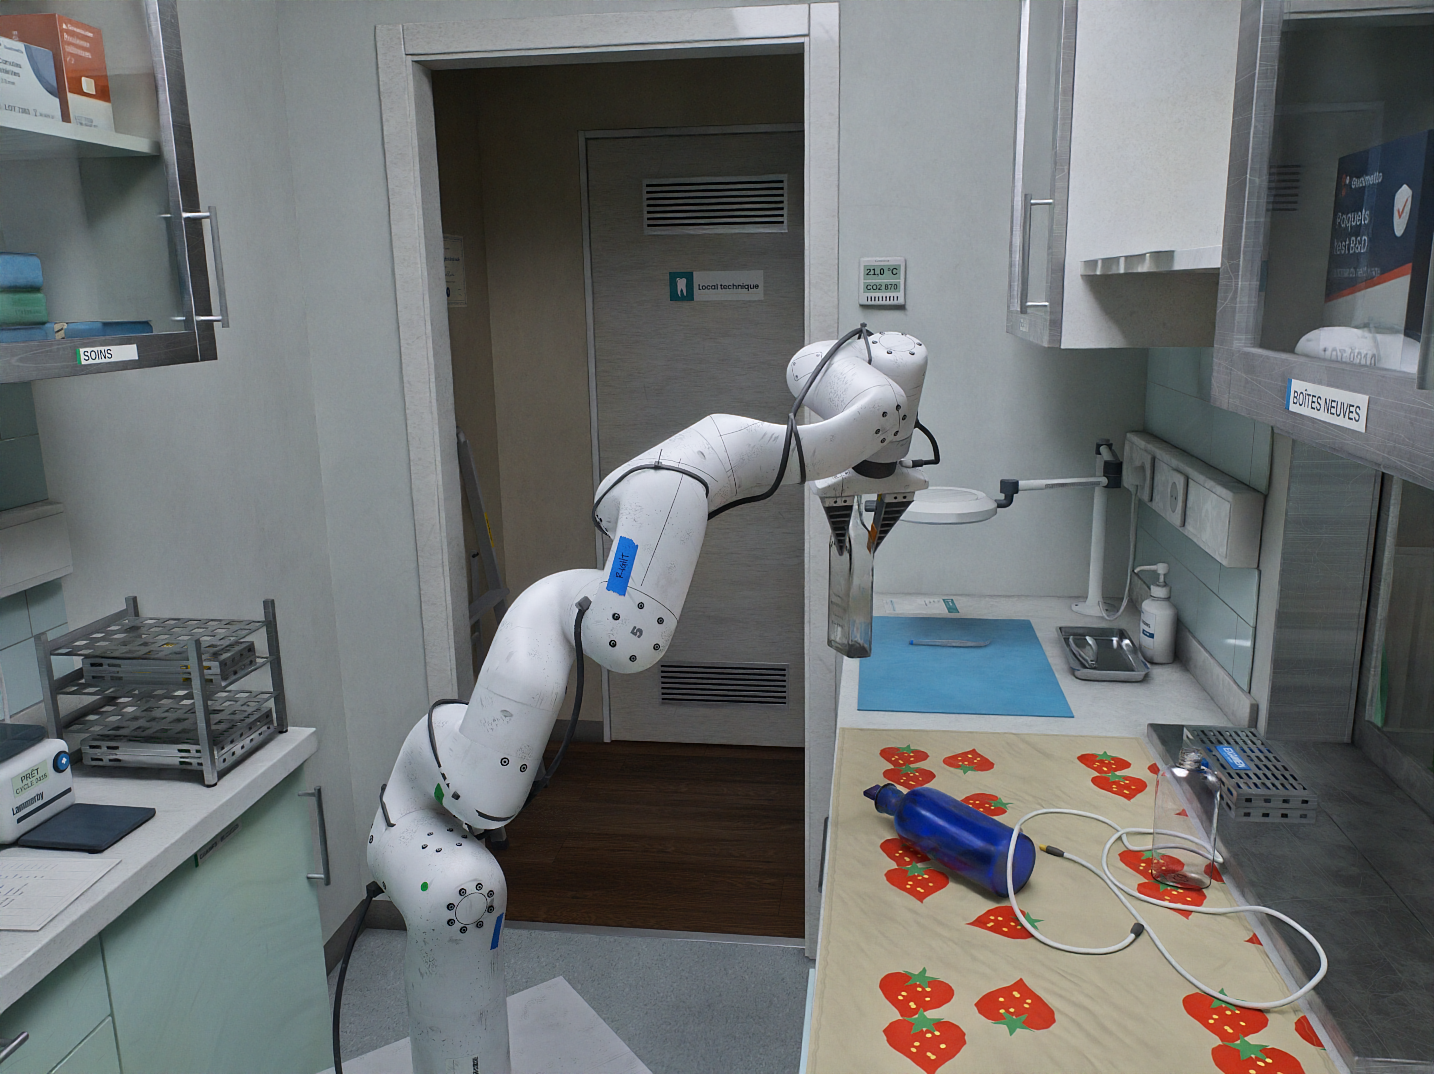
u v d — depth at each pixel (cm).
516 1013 129.3
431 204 240.6
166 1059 139.3
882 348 119.0
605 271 353.6
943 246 223.5
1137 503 229.6
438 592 253.5
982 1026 99.2
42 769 138.2
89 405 177.5
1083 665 192.3
